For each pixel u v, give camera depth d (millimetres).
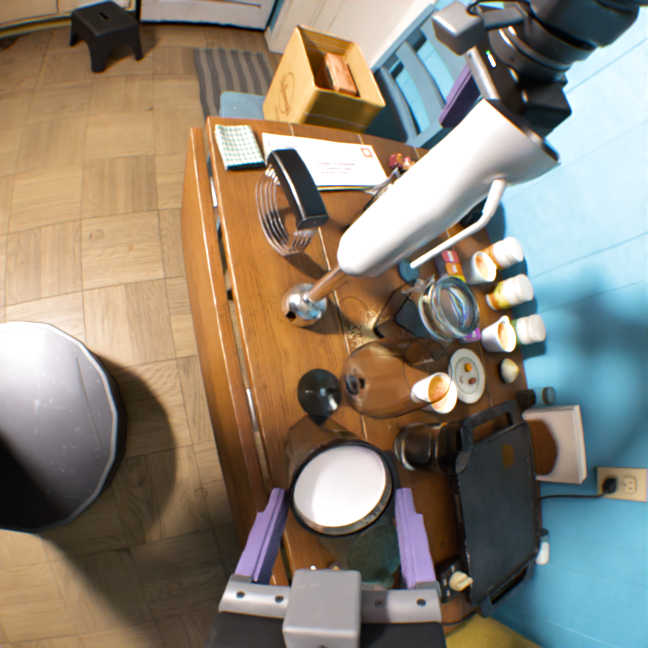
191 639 1036
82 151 1048
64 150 1019
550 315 598
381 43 951
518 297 575
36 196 976
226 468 685
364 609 142
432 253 227
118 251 1088
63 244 1014
